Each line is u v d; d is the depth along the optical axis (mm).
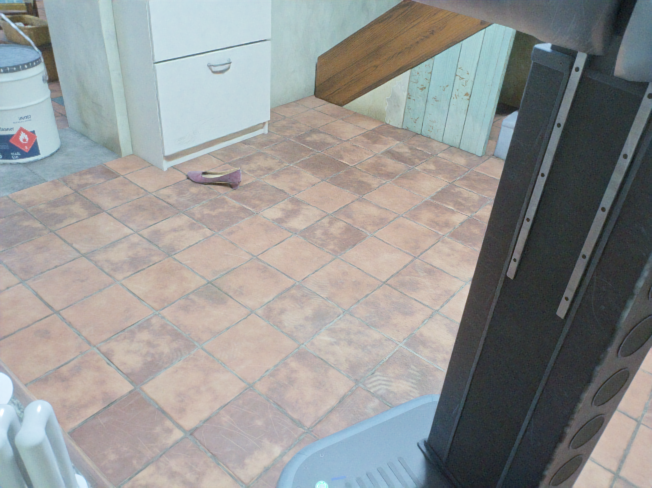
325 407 1359
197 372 1424
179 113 2245
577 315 625
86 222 1966
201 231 1969
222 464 1214
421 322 1645
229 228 1997
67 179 2214
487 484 849
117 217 2008
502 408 777
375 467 951
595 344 612
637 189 529
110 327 1538
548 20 110
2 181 2165
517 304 705
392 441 997
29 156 2299
